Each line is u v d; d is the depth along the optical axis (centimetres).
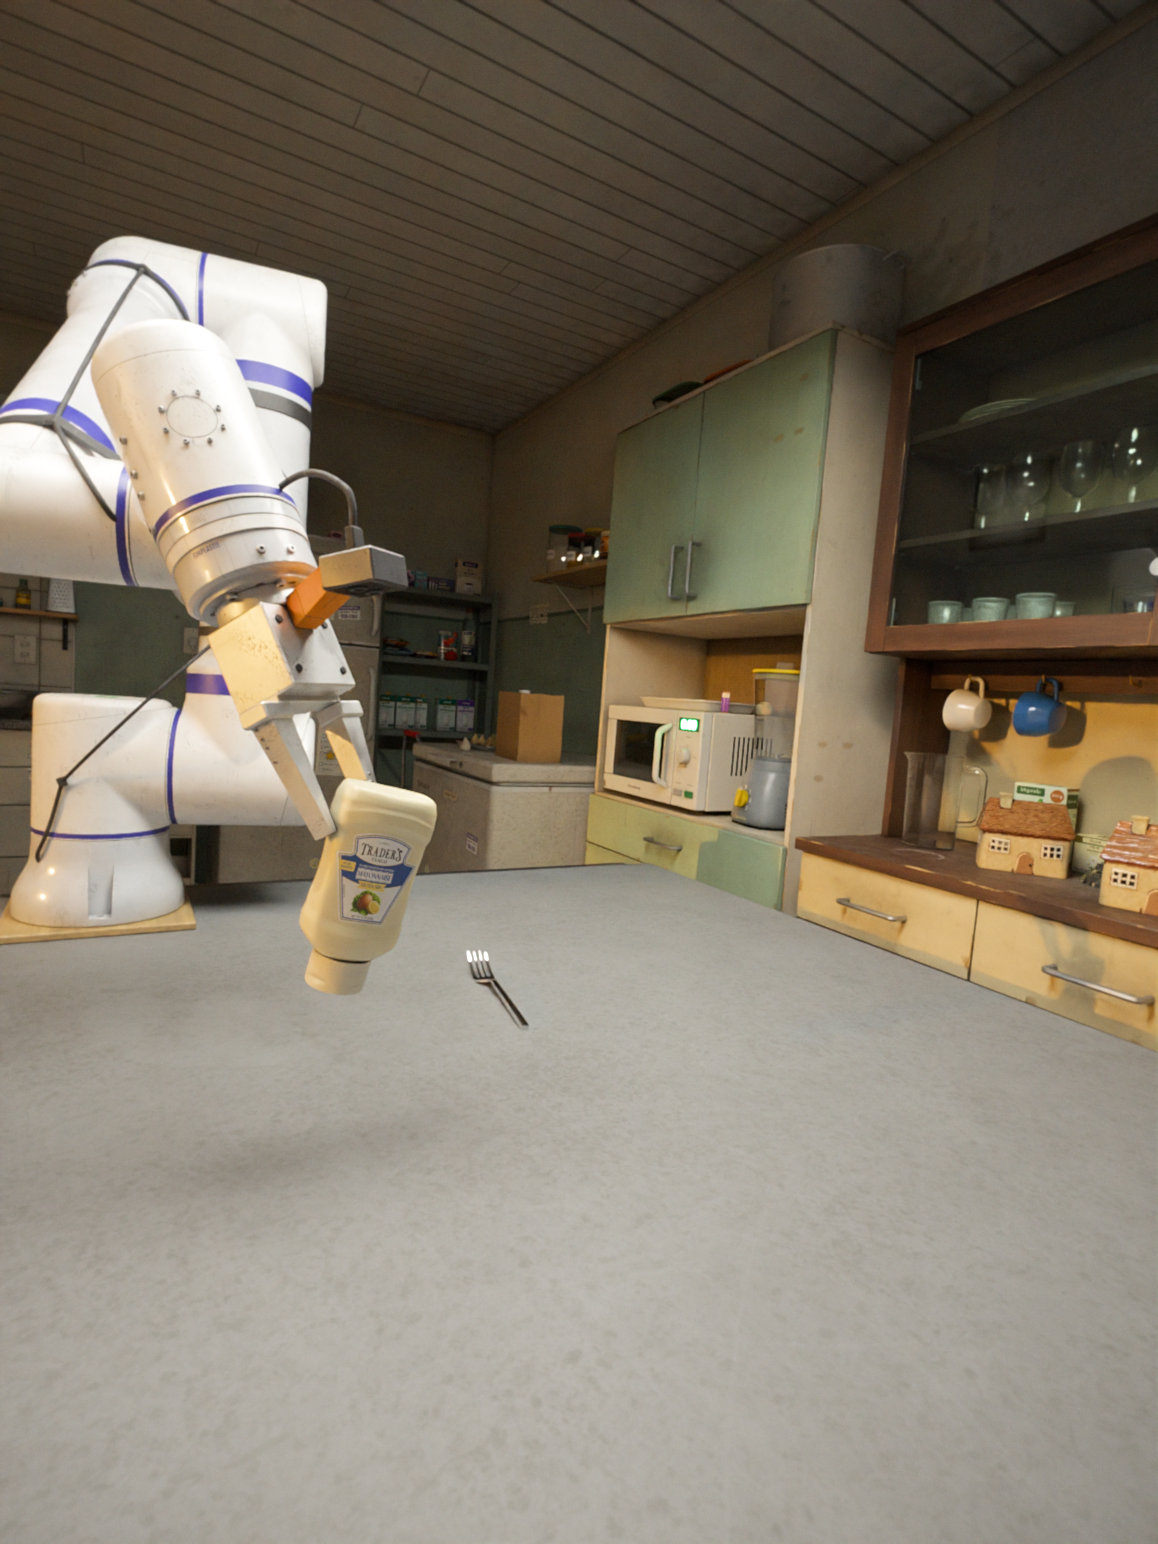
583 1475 33.8
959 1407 38.6
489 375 341.2
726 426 187.3
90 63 181.0
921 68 165.4
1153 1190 58.6
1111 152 151.7
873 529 171.0
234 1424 35.0
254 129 198.8
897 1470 35.1
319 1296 42.6
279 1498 31.9
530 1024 80.1
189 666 103.7
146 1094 61.6
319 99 186.9
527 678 376.2
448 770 271.2
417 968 93.7
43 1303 40.8
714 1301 44.4
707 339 260.5
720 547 188.3
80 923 95.9
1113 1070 79.4
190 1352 38.5
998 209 171.7
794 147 191.1
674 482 205.3
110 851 98.4
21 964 85.9
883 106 176.4
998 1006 95.5
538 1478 33.6
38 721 96.7
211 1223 47.6
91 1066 65.2
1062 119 160.0
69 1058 66.3
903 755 169.3
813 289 172.7
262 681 52.4
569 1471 34.0
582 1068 71.3
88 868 97.3
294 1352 38.9
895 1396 39.0
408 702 393.4
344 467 383.0
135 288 90.0
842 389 162.1
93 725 96.0
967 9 151.1
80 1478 32.2
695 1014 85.9
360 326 303.6
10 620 324.4
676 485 204.5
